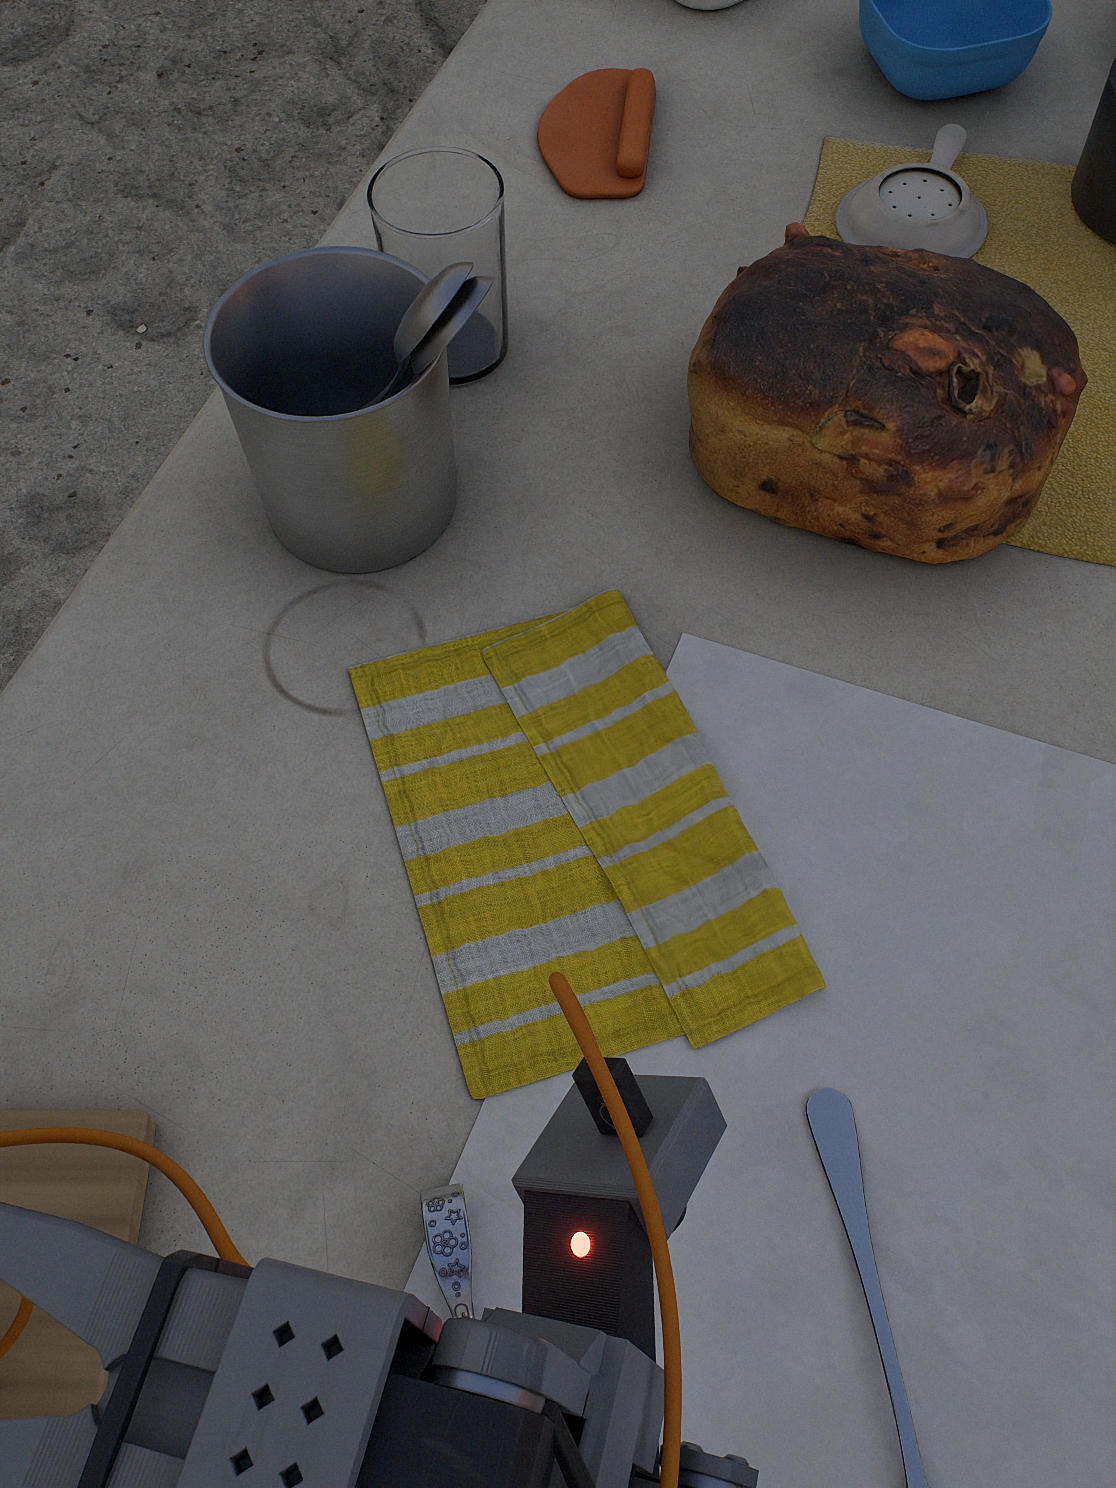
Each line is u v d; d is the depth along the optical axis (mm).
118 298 1833
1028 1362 483
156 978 562
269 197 1929
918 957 560
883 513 634
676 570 662
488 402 719
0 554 1619
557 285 762
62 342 1793
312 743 617
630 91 822
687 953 560
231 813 600
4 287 1848
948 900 572
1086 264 761
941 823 590
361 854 589
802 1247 504
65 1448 245
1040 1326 489
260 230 1895
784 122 829
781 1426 475
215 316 600
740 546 668
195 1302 253
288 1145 527
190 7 2160
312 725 622
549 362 733
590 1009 550
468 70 861
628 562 665
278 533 665
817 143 819
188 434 714
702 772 593
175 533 679
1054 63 853
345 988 559
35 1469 245
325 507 620
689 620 647
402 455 605
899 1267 500
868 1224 504
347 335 658
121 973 564
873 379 596
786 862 582
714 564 663
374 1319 240
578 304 754
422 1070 541
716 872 574
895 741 611
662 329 743
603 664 629
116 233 1898
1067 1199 511
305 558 663
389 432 588
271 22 2136
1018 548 664
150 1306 253
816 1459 470
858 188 788
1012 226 778
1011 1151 520
